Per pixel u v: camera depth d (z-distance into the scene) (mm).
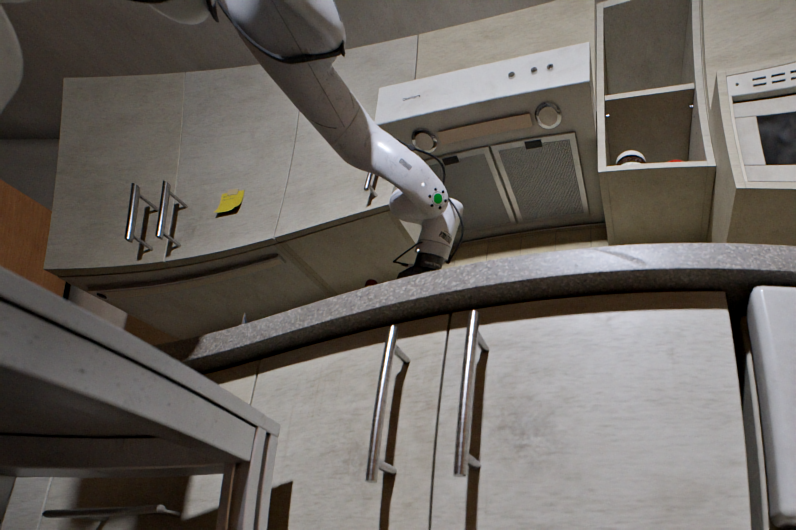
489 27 907
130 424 262
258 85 998
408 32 1200
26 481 537
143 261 963
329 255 993
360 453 448
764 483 421
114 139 1039
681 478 398
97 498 514
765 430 395
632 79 1018
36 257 1368
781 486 360
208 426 308
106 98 1062
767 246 386
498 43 895
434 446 438
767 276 391
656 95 845
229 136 987
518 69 727
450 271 431
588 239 1097
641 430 409
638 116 895
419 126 771
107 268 983
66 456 368
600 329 430
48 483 531
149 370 256
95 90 1071
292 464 462
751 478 462
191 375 283
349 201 878
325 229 901
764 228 744
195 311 1139
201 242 943
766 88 677
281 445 469
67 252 1002
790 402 364
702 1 827
